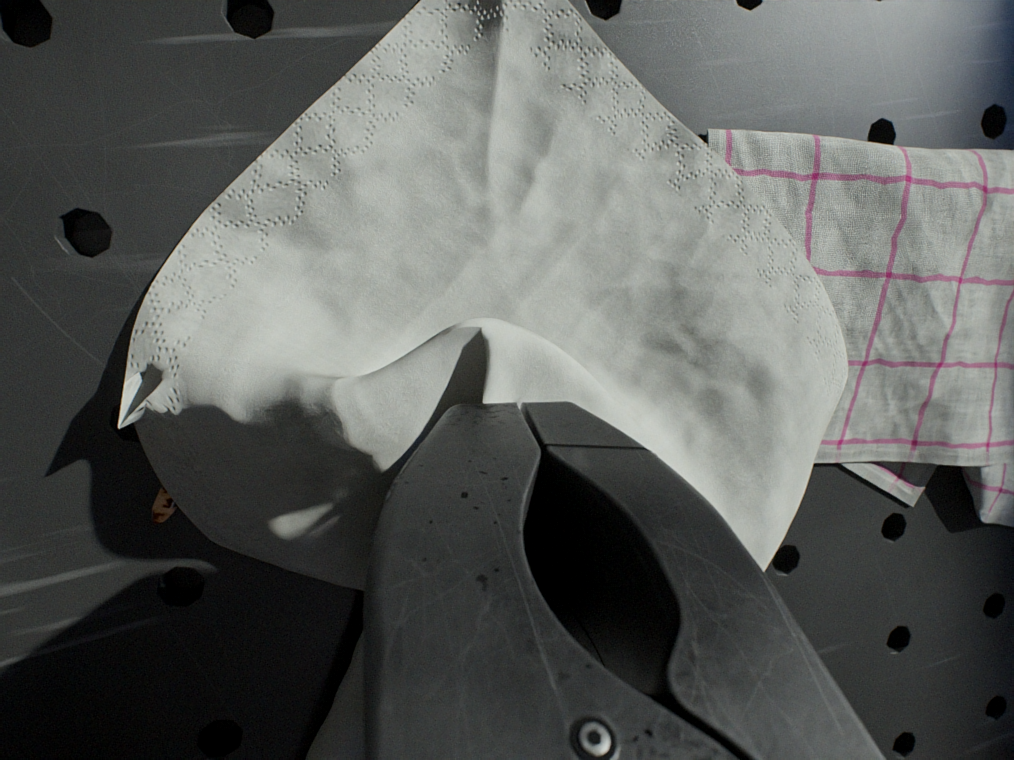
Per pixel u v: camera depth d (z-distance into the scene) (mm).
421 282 195
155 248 175
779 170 217
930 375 245
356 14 180
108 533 182
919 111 238
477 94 192
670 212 212
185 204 175
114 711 190
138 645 189
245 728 202
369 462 167
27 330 170
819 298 221
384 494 180
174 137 172
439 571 96
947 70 239
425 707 79
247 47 174
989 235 234
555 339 210
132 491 182
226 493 175
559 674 84
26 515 176
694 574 101
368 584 94
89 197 169
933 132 241
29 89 162
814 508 252
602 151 205
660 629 102
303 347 177
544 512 137
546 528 138
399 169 189
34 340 170
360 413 155
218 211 177
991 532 281
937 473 267
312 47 178
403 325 195
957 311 239
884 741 282
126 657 189
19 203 165
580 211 206
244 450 163
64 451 176
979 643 289
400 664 83
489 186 197
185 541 188
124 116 169
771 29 217
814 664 90
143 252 174
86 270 171
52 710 185
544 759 76
